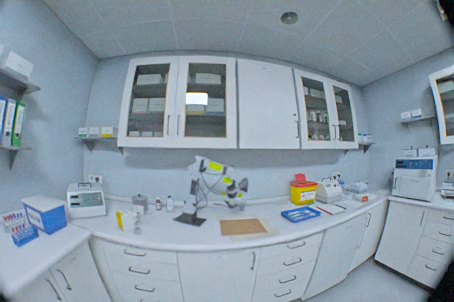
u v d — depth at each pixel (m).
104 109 1.216
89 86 1.165
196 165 0.924
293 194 1.208
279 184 1.337
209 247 0.642
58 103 0.776
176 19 0.904
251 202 1.279
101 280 0.520
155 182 1.228
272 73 1.072
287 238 0.682
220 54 1.369
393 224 0.674
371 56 0.895
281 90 1.068
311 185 1.139
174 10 0.807
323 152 1.415
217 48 1.323
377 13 0.408
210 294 0.649
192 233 0.767
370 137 1.389
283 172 1.349
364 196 0.906
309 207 1.000
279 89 1.067
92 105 1.202
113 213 0.875
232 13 0.859
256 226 0.839
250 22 0.942
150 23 0.904
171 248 0.620
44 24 0.375
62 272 0.264
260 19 0.895
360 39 0.759
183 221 0.903
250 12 0.833
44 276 0.171
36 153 0.572
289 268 0.713
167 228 0.800
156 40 1.134
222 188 1.283
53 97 0.708
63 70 0.753
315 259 0.733
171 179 1.245
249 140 1.014
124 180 1.197
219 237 0.731
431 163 0.371
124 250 0.608
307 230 0.707
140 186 1.210
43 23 0.361
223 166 0.880
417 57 0.466
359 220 0.774
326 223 0.731
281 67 1.087
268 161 1.340
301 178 1.285
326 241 0.730
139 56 1.286
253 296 0.672
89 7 0.542
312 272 0.728
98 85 1.220
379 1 0.305
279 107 1.055
